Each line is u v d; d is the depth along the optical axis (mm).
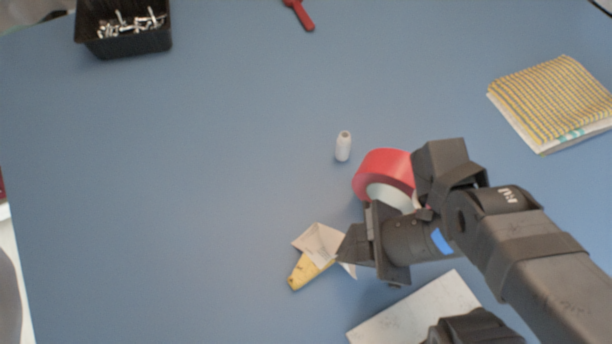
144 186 687
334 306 586
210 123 750
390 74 802
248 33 864
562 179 682
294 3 885
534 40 841
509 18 875
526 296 271
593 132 708
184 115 759
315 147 720
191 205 668
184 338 568
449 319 437
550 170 691
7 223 1519
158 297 596
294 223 650
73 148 727
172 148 724
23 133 744
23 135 742
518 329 567
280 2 912
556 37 845
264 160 709
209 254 627
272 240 636
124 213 663
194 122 751
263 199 671
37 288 605
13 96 788
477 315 439
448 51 830
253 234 642
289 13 893
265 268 615
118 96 784
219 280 607
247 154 715
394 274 474
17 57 839
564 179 682
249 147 722
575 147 712
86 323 580
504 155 706
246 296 595
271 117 754
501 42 840
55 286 606
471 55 824
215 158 712
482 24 867
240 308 586
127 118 758
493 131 732
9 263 613
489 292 593
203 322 578
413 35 854
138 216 660
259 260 621
